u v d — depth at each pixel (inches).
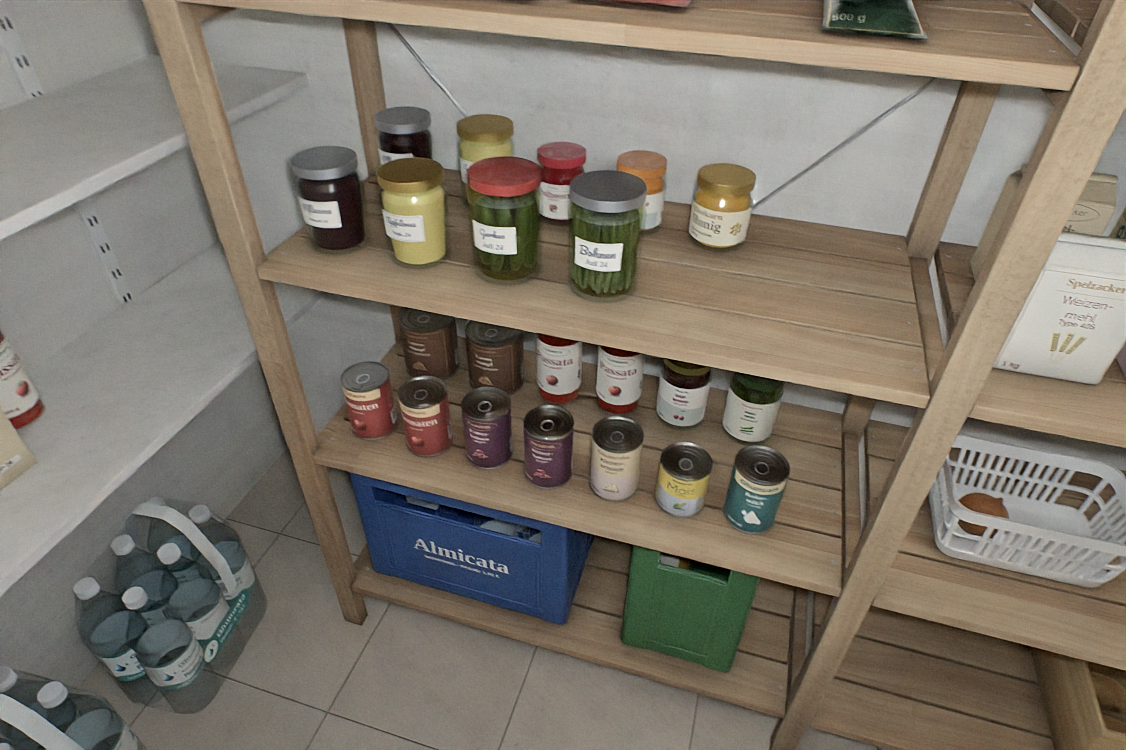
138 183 49.01
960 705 47.35
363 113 44.63
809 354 31.16
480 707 52.09
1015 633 35.94
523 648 55.81
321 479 46.48
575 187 31.77
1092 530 39.92
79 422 39.84
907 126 37.55
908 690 48.09
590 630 51.11
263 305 37.47
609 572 55.05
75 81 43.19
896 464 32.33
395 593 53.18
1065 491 43.63
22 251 42.14
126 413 40.51
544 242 38.97
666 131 41.49
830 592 38.11
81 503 35.28
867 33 22.83
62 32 41.82
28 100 39.94
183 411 40.74
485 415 41.81
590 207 31.07
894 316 33.70
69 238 44.87
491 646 55.89
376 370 44.92
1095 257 27.23
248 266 36.03
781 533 40.62
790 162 40.47
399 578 54.22
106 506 51.91
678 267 36.91
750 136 40.25
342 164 34.73
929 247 39.26
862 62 22.47
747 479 38.16
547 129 43.58
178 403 41.27
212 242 56.85
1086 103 21.31
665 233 39.82
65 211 44.25
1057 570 37.66
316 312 59.39
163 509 47.68
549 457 41.10
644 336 31.97
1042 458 40.32
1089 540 35.43
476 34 41.33
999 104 35.69
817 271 36.85
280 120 48.91
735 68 38.31
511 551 47.49
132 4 45.84
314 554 62.38
